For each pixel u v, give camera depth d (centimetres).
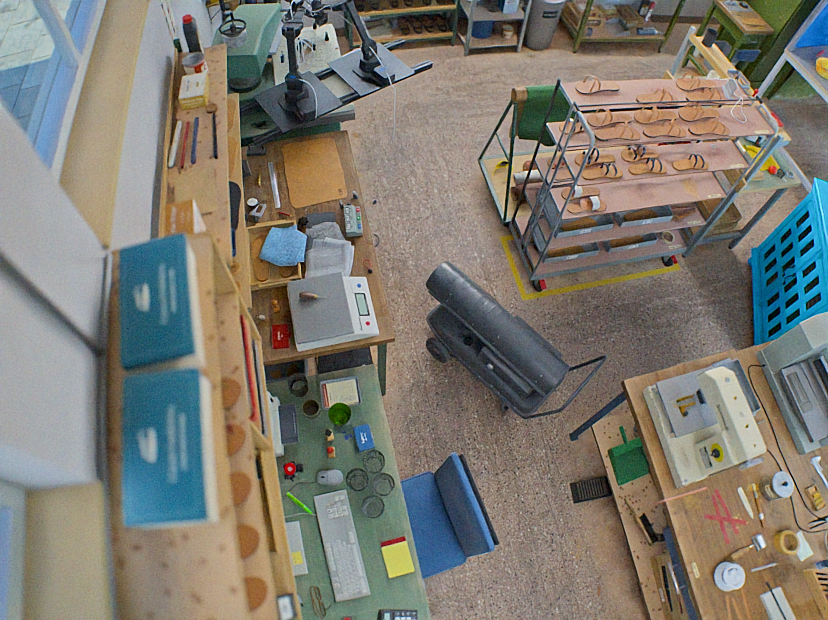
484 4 440.0
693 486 200.7
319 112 274.8
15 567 85.1
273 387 233.5
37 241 91.0
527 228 321.9
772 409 224.9
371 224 367.1
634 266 356.8
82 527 92.1
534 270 321.2
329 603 191.2
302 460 218.6
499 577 262.0
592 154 258.8
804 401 211.3
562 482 286.8
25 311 83.4
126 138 151.6
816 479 208.0
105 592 86.6
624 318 337.1
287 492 211.9
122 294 111.9
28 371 81.2
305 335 218.6
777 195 307.5
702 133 231.8
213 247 136.7
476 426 302.1
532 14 439.0
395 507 210.4
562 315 337.2
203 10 319.9
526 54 467.0
